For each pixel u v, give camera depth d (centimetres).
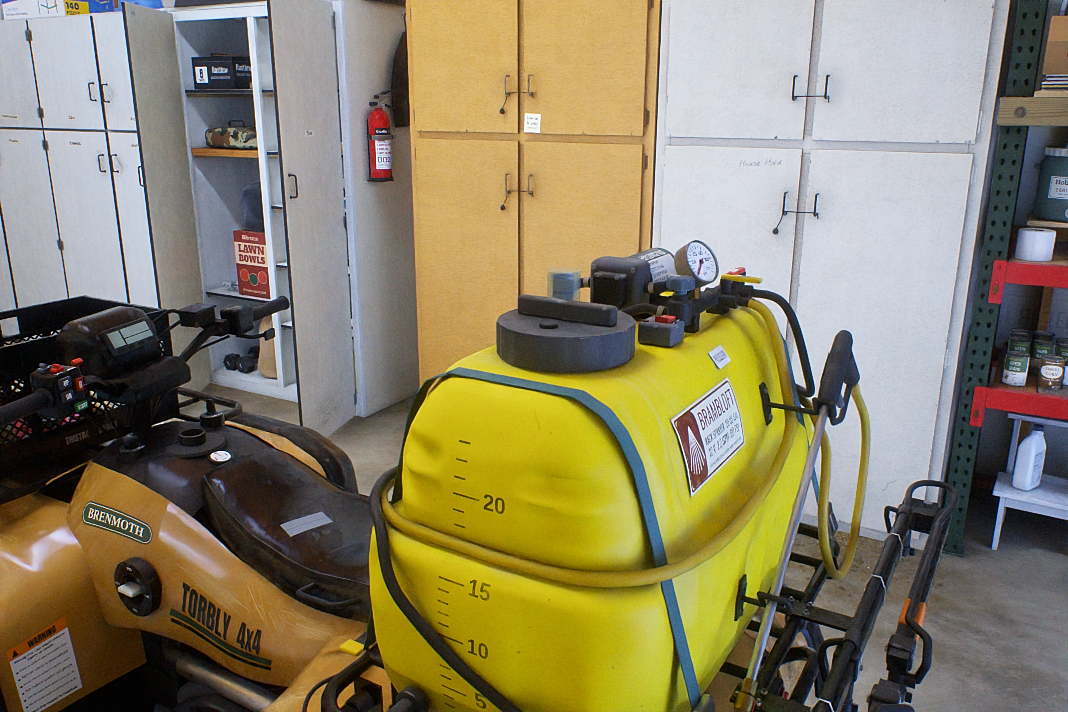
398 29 447.7
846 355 127.2
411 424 107.0
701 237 341.8
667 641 94.1
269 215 466.1
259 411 476.6
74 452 197.6
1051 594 301.5
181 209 475.2
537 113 363.7
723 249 338.6
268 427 238.4
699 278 124.4
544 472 93.9
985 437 386.4
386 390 481.4
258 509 165.8
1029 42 277.4
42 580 167.5
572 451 93.0
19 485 193.4
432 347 421.9
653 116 341.4
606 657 92.1
